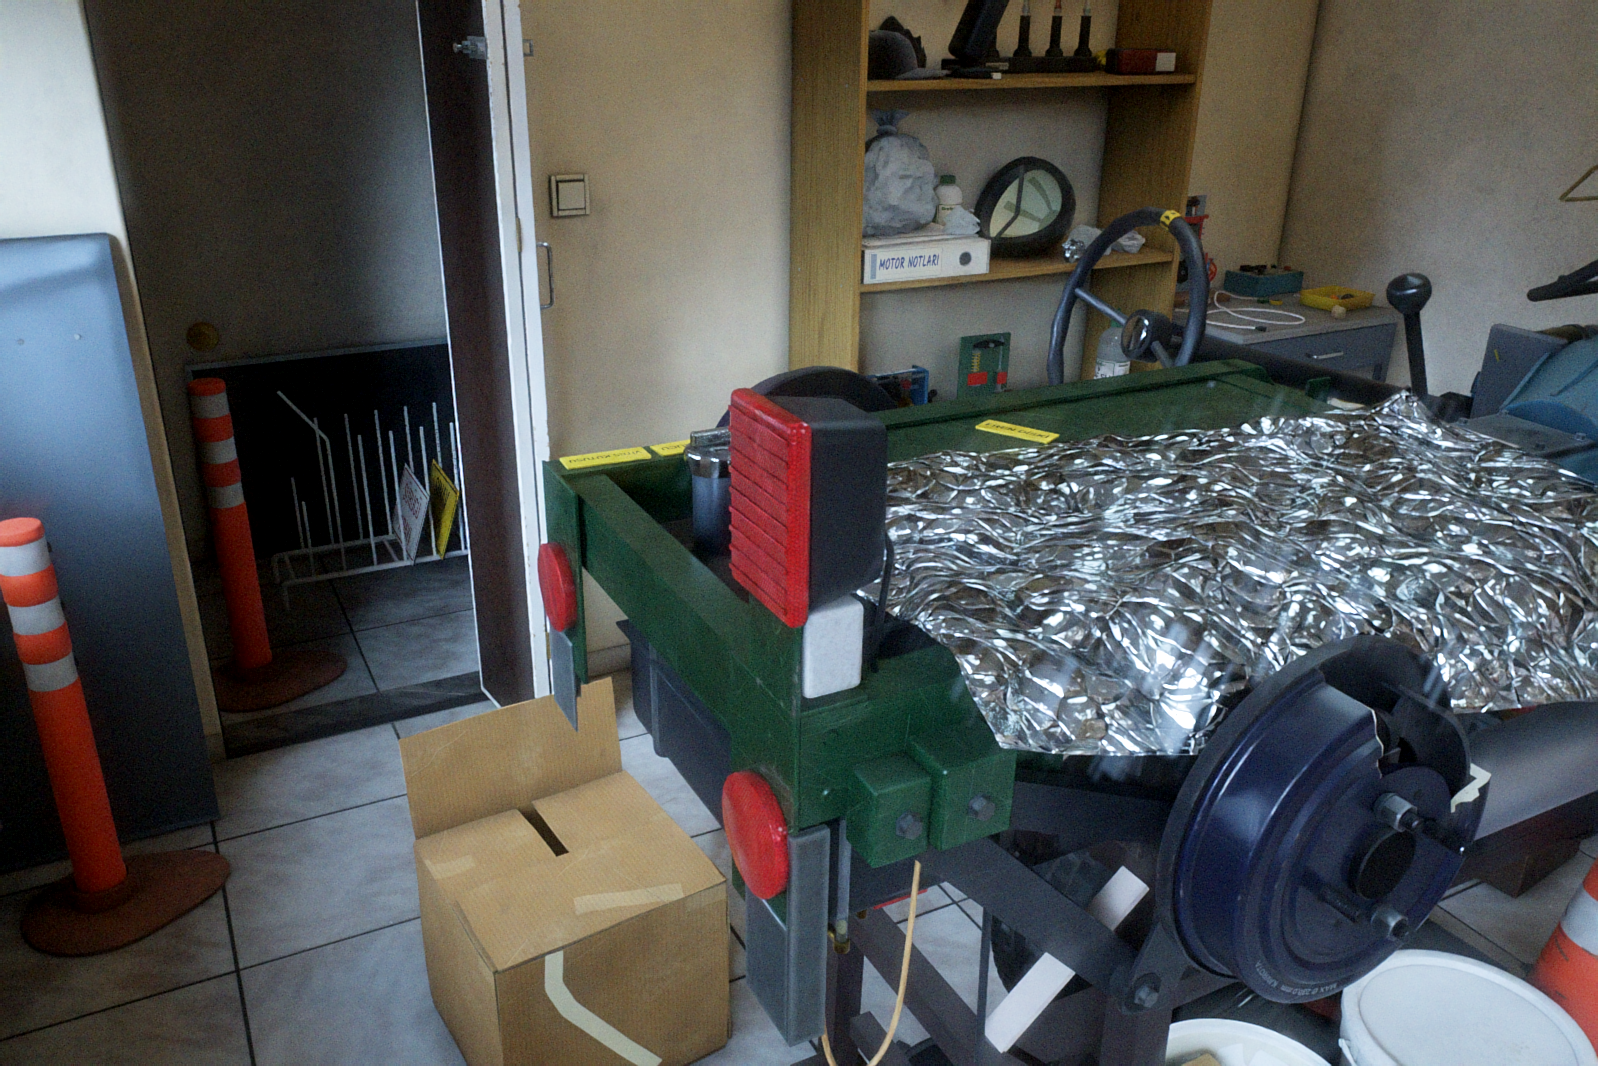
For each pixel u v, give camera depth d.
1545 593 1.029
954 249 2.816
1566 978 1.861
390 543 3.864
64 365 2.325
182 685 2.519
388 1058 2.009
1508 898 2.398
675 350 2.923
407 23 3.475
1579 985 1.847
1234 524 1.059
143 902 2.304
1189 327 1.642
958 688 0.874
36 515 2.348
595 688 2.116
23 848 2.445
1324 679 0.857
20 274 2.267
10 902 2.339
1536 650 0.989
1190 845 0.855
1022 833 1.076
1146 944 1.000
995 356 3.180
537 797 2.093
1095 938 0.995
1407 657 0.923
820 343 2.905
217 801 2.563
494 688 2.946
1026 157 3.019
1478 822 0.937
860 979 1.694
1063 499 1.168
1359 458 1.264
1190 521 1.067
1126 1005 1.011
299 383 3.656
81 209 2.288
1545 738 1.341
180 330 3.487
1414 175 3.276
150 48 3.224
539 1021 1.796
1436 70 3.174
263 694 2.993
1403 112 3.273
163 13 3.210
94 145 2.262
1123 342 1.824
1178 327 3.271
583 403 2.865
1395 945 0.944
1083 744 0.828
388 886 2.393
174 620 2.490
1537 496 1.189
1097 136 3.252
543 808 2.068
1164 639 0.917
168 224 3.382
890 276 2.771
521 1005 1.766
